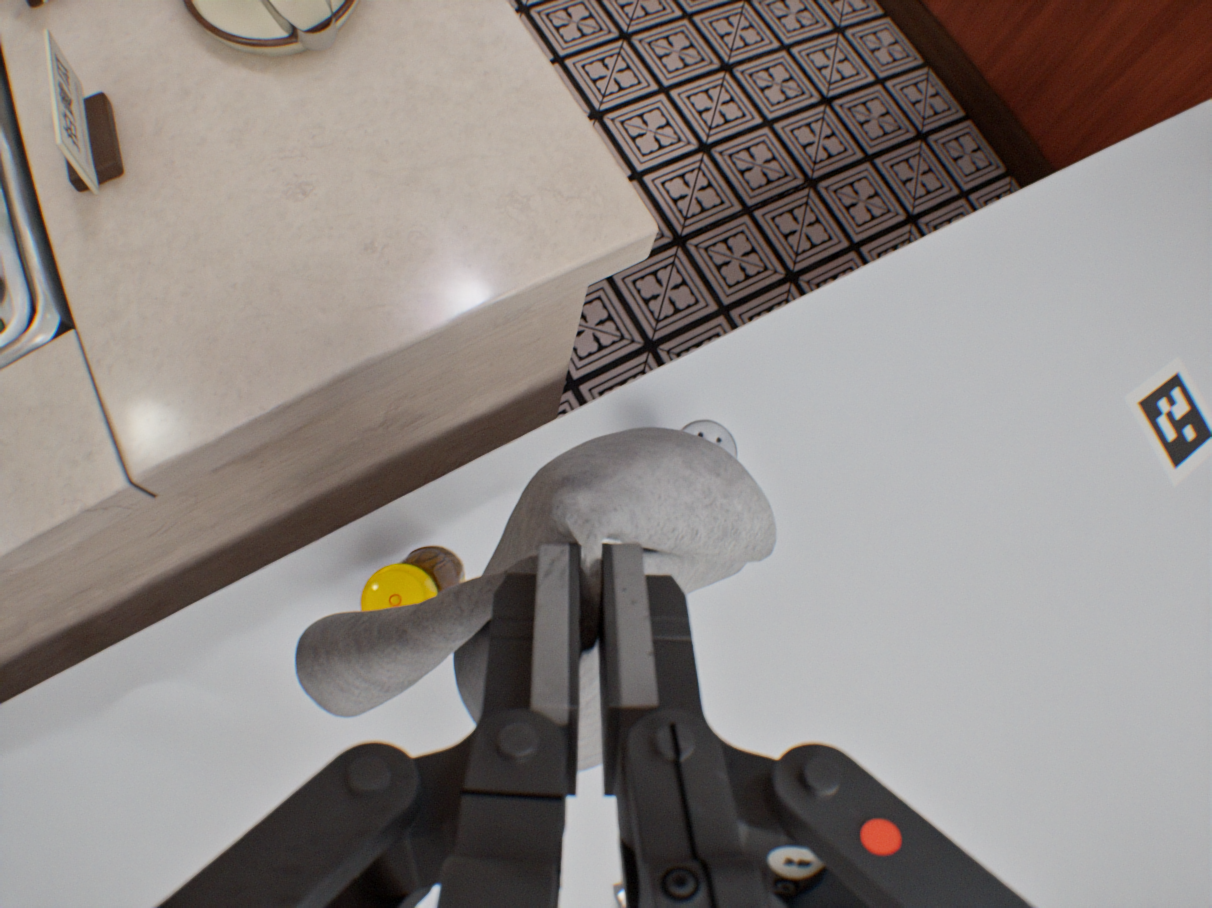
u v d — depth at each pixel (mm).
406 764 100
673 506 176
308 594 552
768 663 575
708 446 233
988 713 582
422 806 100
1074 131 1439
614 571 133
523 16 1588
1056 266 696
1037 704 588
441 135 470
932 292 671
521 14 1589
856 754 564
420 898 106
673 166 1528
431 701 543
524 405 723
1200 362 692
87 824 490
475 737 104
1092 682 597
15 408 400
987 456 637
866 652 585
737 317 1459
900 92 1649
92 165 422
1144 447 659
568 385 1390
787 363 637
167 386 413
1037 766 575
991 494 629
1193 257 726
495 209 461
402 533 570
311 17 477
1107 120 1355
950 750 572
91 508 395
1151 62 1205
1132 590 622
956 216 1579
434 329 439
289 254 440
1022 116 1540
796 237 1518
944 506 621
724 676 569
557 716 111
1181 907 554
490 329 477
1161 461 657
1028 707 587
